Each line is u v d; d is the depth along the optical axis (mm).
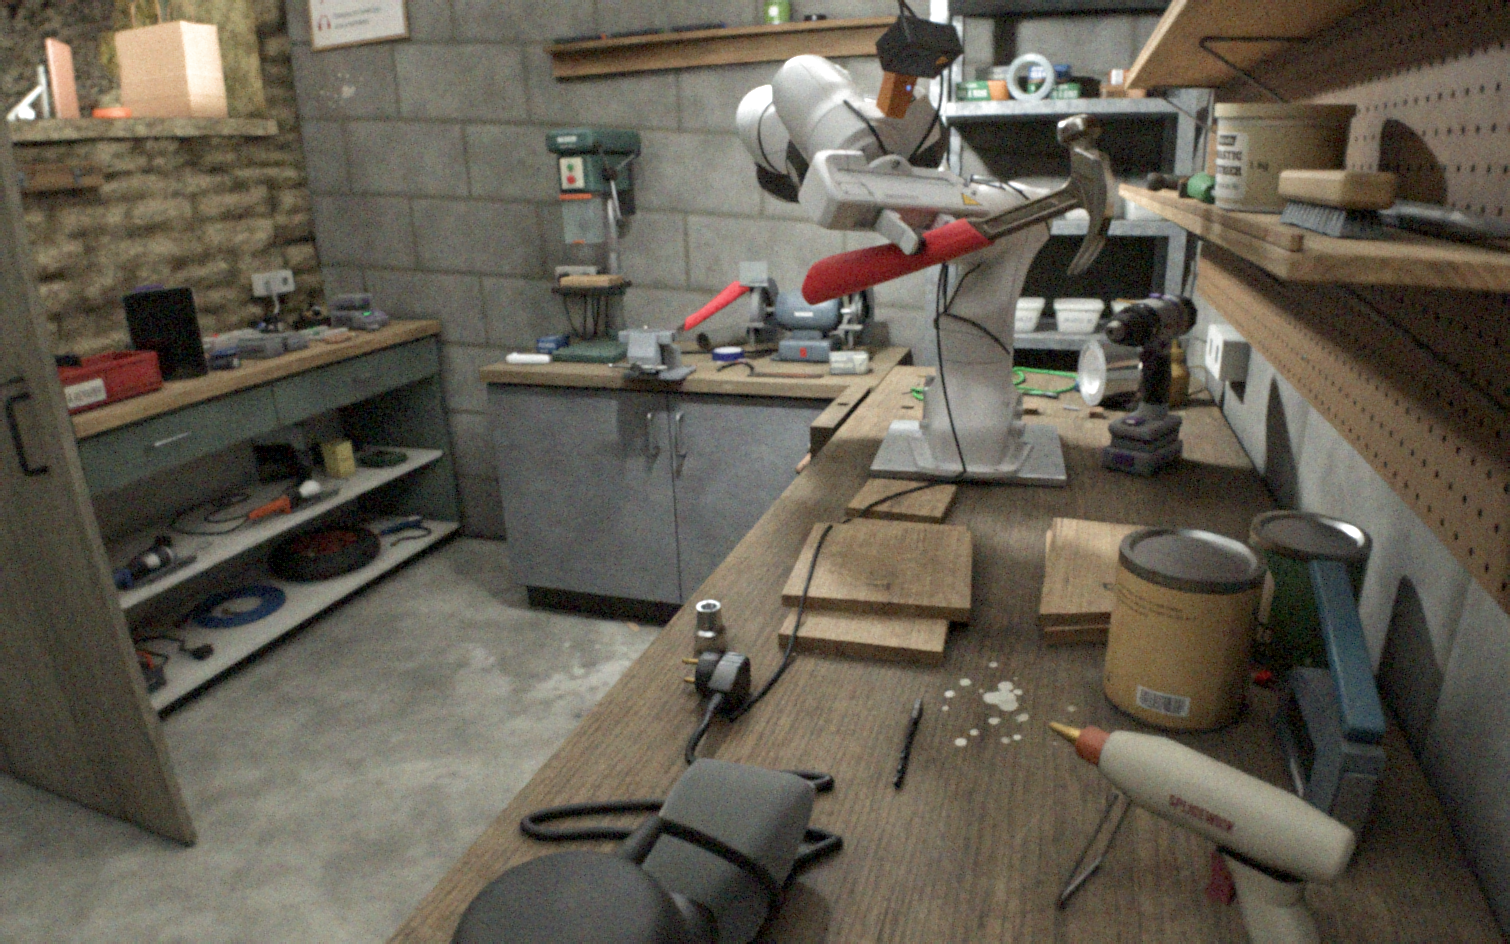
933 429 1255
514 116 2796
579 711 2275
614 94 2675
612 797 629
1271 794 424
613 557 2608
